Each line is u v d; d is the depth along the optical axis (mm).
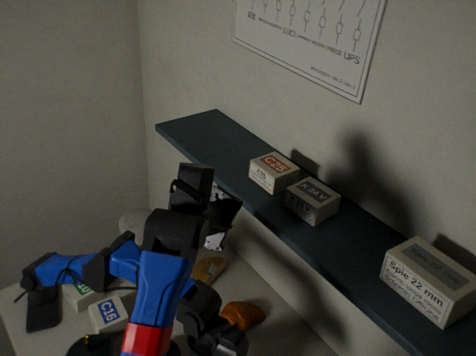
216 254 1443
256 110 1168
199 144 1137
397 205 895
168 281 600
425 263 754
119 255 956
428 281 722
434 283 720
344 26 873
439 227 836
